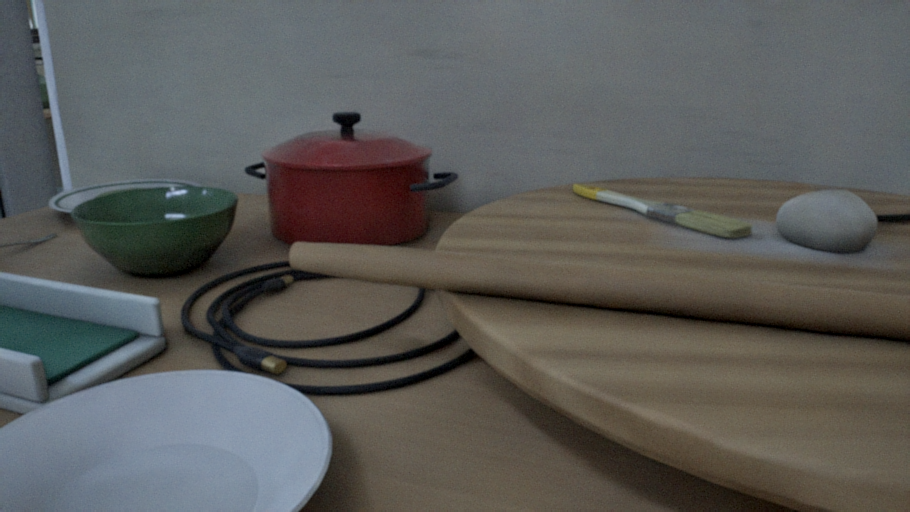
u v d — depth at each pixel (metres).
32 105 1.059
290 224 0.691
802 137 0.723
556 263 0.357
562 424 0.383
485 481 0.333
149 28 0.958
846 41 0.682
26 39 1.034
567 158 0.816
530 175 0.838
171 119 0.993
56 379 0.397
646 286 0.339
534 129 0.819
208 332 0.498
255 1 0.890
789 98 0.716
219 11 0.913
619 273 0.345
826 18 0.682
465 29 0.810
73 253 0.677
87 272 0.622
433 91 0.847
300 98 0.911
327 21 0.865
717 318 0.335
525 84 0.806
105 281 0.599
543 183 0.835
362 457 0.351
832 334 0.324
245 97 0.939
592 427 0.279
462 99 0.837
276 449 0.333
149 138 1.017
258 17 0.896
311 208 0.673
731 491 0.325
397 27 0.837
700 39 0.728
